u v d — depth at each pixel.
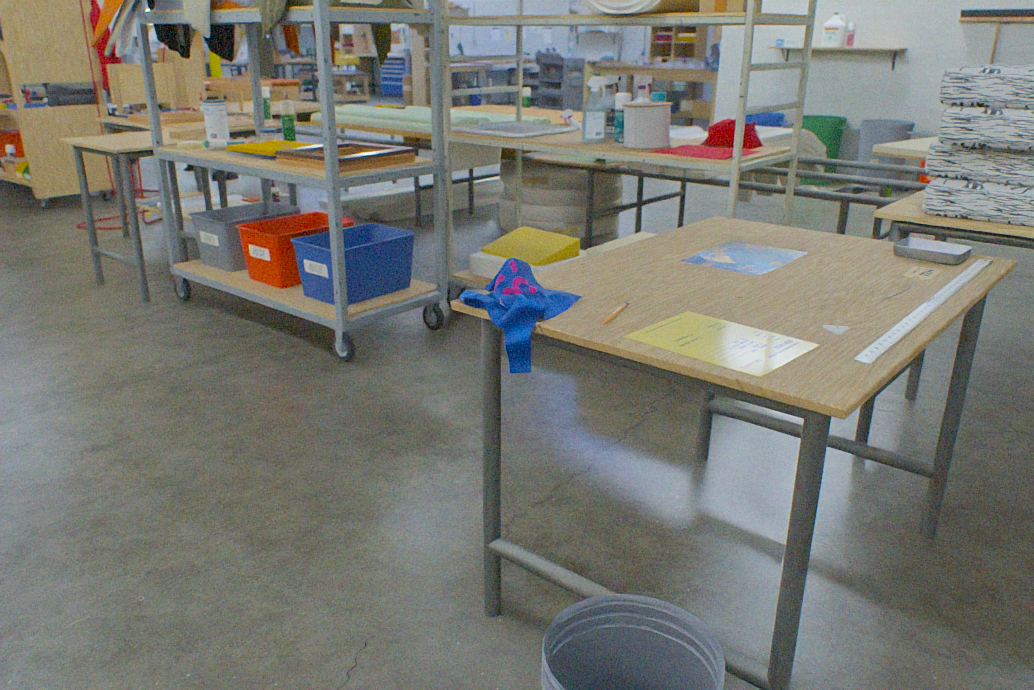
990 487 2.625
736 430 2.998
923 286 1.875
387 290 3.824
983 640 1.962
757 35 8.292
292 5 3.215
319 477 2.673
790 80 8.199
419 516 2.458
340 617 2.032
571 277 1.936
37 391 3.306
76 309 4.287
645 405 3.198
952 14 7.162
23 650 1.921
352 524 2.417
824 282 1.903
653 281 1.907
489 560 1.976
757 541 2.342
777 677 1.522
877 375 1.384
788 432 2.547
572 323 1.629
